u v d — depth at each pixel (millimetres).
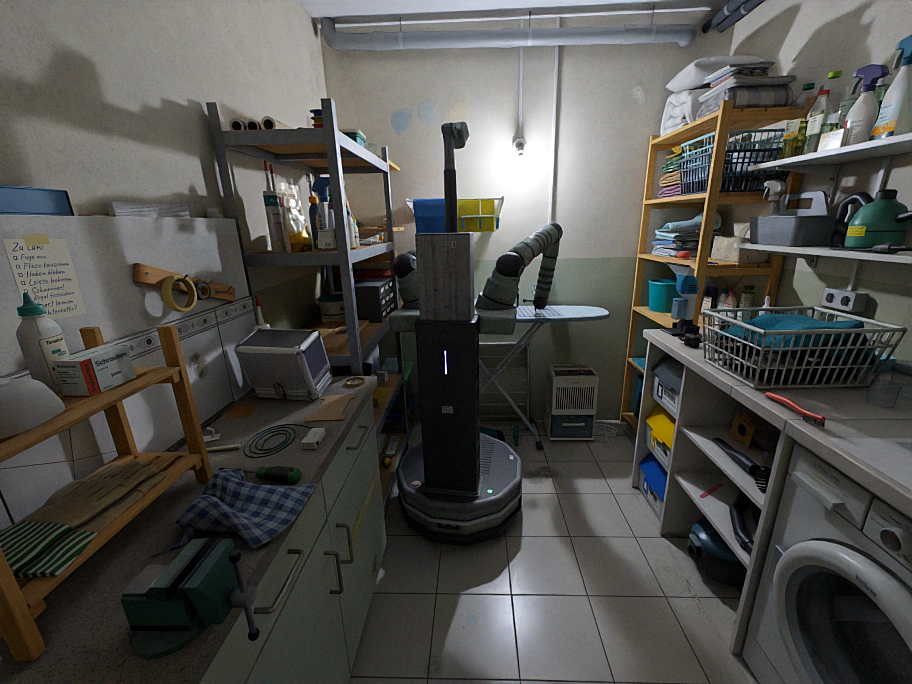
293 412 1180
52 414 573
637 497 2064
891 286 1350
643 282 2558
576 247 2506
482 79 2248
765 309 1414
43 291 722
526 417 2753
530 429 2622
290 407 1213
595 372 2495
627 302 2600
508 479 1820
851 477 856
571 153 2346
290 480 837
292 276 1833
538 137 2327
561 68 2220
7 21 728
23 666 510
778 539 1129
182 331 1048
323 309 1944
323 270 2209
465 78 2250
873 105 1256
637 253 2505
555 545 1772
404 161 2390
